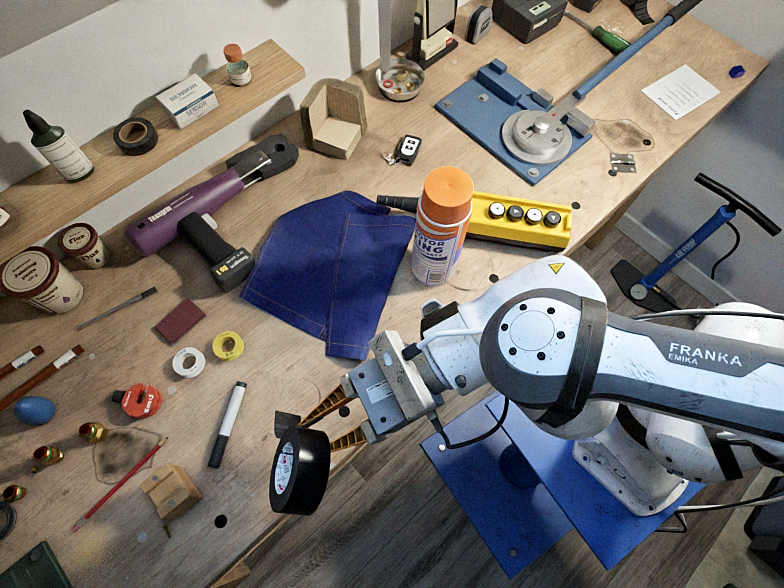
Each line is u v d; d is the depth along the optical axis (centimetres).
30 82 67.8
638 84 112.7
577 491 89.8
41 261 80.6
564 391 36.6
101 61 72.4
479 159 103.1
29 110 65.1
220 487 75.9
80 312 87.5
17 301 88.1
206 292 89.5
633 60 115.9
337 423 80.2
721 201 154.9
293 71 86.6
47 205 74.3
